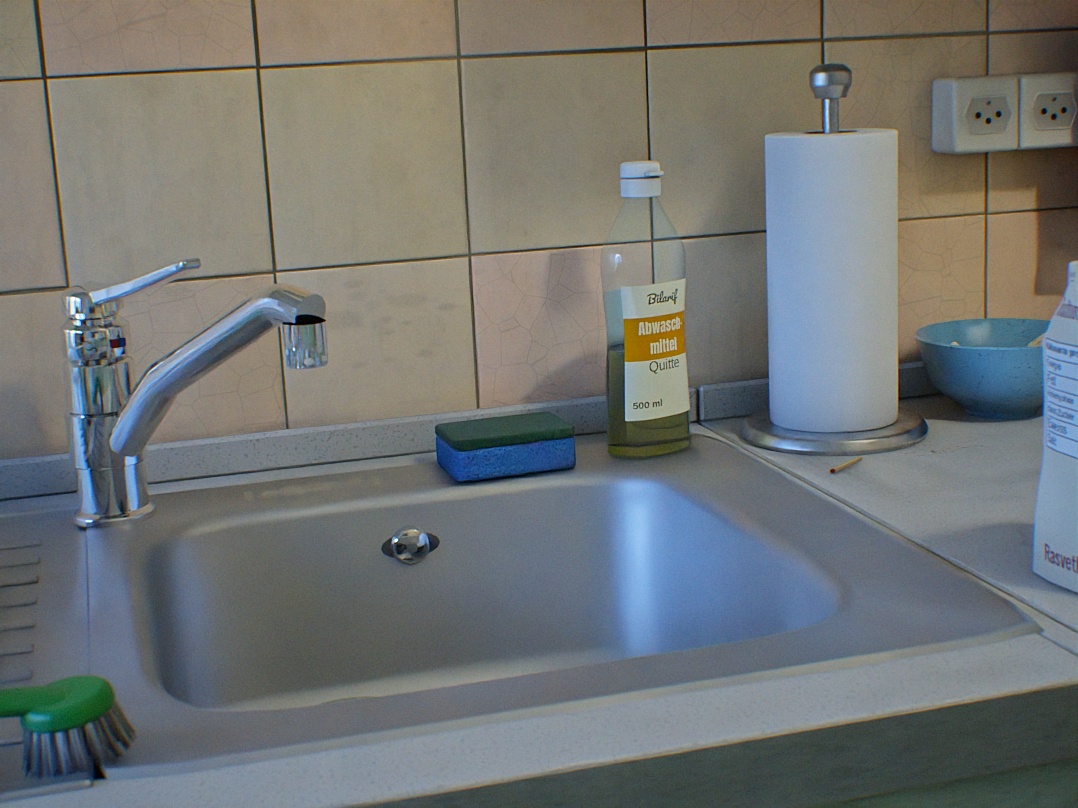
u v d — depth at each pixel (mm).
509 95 1232
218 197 1186
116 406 1087
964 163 1352
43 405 1181
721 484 1129
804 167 1175
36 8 1128
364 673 1164
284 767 705
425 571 1165
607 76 1251
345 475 1194
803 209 1182
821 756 725
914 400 1363
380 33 1196
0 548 1065
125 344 1086
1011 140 1315
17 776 715
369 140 1209
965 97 1296
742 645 823
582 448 1242
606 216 1273
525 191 1251
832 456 1191
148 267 1182
